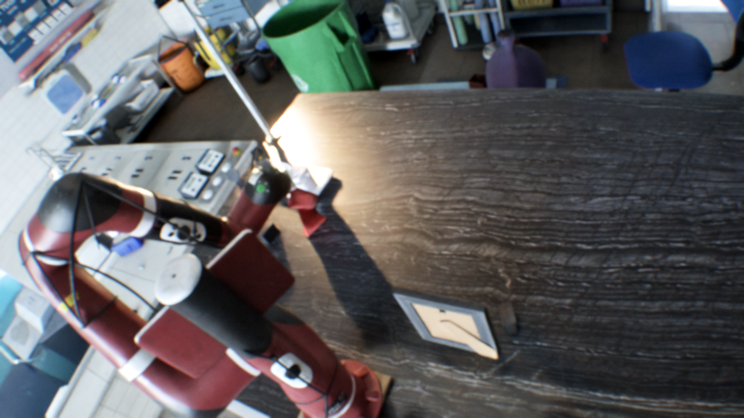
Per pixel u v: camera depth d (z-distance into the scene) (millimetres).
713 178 1067
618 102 1354
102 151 3516
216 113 4018
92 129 3990
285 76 3971
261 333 731
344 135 1742
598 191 1182
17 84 3380
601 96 1396
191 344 702
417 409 995
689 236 1002
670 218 1051
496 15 2928
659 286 961
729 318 850
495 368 992
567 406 882
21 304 2670
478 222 1264
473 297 1125
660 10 2031
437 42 3436
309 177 1533
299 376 799
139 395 2050
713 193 1042
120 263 2398
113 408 1916
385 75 3386
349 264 1334
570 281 1055
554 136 1362
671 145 1181
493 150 1416
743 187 1016
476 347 995
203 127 3941
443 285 1178
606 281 1020
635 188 1143
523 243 1170
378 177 1525
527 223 1203
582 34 2892
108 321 736
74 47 3770
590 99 1405
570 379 914
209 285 628
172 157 2932
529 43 3025
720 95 1219
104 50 4114
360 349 1145
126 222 734
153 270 2246
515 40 2902
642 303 953
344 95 1926
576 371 920
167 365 776
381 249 1327
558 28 2776
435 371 1038
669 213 1061
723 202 1016
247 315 702
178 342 683
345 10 2673
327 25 2602
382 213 1415
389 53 3577
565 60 2780
